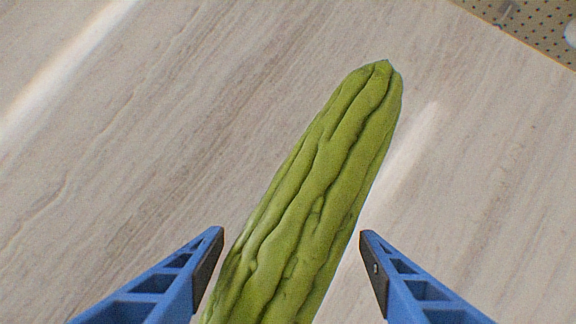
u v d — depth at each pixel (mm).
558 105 483
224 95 483
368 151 144
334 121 145
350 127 144
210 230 136
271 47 499
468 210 451
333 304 426
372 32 505
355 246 441
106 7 512
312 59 496
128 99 481
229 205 451
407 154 467
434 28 507
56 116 476
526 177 461
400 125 475
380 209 451
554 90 487
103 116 476
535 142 471
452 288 431
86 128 472
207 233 133
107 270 433
